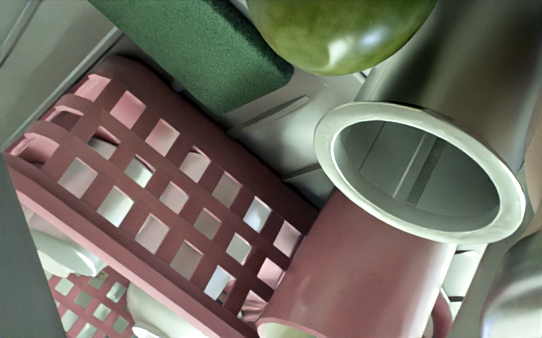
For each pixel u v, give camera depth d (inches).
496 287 4.88
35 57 17.10
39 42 16.36
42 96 18.79
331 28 6.39
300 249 13.35
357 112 7.40
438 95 7.27
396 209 8.81
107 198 18.14
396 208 8.82
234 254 15.94
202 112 15.11
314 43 6.56
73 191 18.06
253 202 16.12
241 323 14.01
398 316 12.19
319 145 8.30
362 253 12.47
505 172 7.00
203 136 14.83
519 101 7.54
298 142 14.24
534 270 4.47
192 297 13.60
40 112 19.46
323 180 14.98
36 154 22.42
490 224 7.86
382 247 12.52
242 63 12.33
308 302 12.13
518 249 4.85
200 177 14.60
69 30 15.21
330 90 12.32
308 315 11.98
